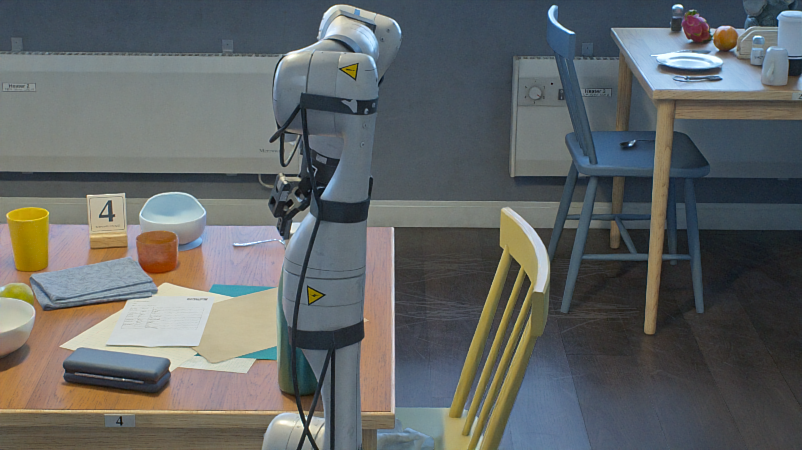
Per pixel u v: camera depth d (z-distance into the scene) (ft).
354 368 5.282
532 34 15.757
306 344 5.190
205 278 8.457
